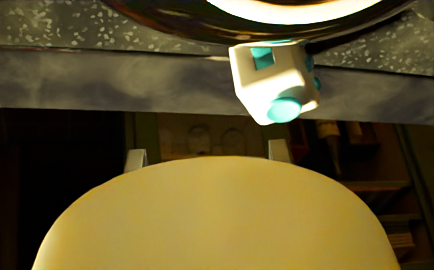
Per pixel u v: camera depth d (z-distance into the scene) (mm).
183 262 81
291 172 105
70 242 94
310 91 253
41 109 1761
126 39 250
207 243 84
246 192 96
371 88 315
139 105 295
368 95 321
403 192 1693
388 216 1578
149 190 98
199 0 153
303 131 1786
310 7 153
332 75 299
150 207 93
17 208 1789
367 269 88
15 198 1803
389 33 275
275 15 154
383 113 341
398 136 1736
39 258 99
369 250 94
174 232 87
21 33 234
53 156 2014
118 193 100
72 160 2059
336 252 88
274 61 247
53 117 1810
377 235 102
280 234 88
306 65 247
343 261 87
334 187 107
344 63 292
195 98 298
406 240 1548
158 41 255
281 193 97
